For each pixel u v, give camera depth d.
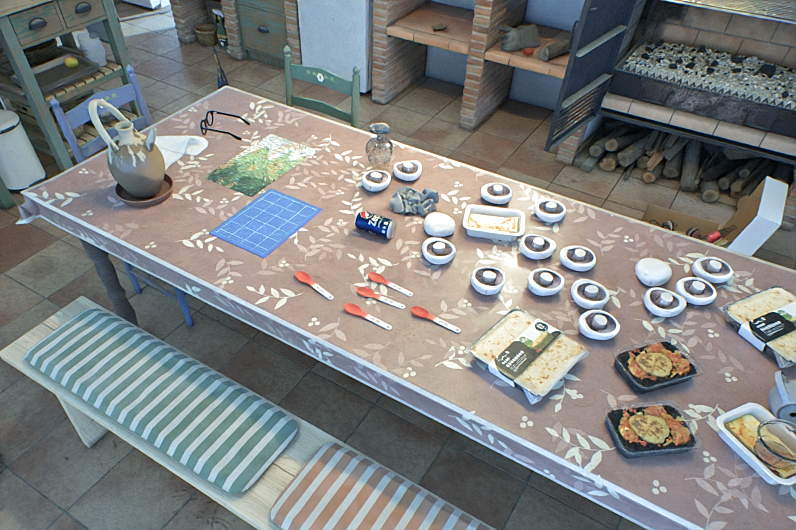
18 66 2.828
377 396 2.277
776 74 2.888
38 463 2.067
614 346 1.452
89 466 2.060
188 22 4.494
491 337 1.416
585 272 1.640
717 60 2.970
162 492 1.994
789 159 2.812
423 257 1.679
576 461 1.222
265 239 1.723
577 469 1.208
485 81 3.521
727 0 2.953
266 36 4.148
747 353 1.440
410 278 1.617
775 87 2.791
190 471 1.543
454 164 2.006
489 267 1.591
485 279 1.557
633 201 3.190
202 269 1.626
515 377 1.325
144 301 2.626
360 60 3.805
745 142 2.863
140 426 1.593
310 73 2.319
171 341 2.463
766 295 1.527
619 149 3.321
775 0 2.856
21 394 2.270
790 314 1.473
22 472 2.043
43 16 2.830
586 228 1.777
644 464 1.225
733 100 2.812
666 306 1.509
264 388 2.299
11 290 2.666
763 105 2.760
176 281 1.687
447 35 3.472
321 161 2.025
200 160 2.021
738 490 1.189
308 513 1.424
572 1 3.423
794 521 1.146
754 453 1.233
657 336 1.476
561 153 3.401
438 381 1.365
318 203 1.855
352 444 2.128
